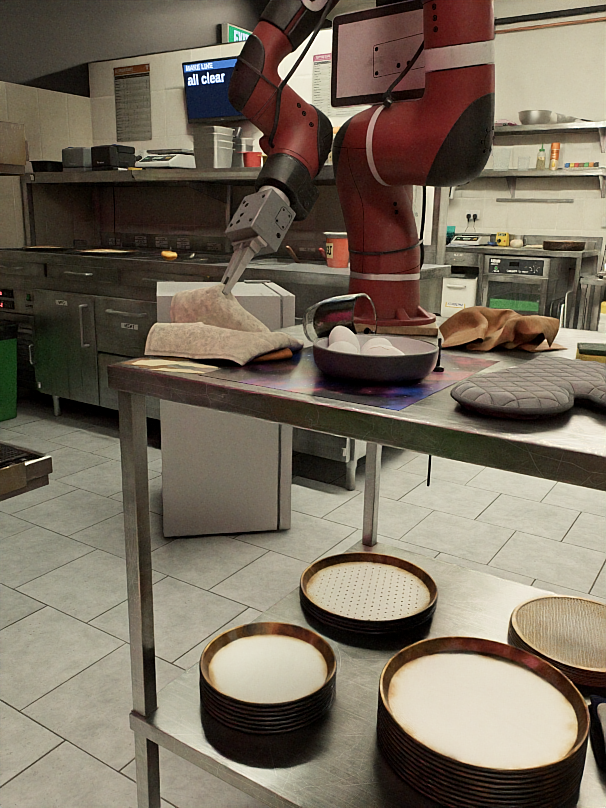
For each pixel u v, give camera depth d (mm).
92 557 2349
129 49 4610
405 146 1146
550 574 2299
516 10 5688
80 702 1653
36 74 4081
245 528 2523
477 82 1067
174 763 1476
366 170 1219
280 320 2371
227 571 2275
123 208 4445
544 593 1555
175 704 1179
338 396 848
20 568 2267
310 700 1106
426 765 971
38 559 2328
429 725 1035
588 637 1360
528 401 751
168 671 1772
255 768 1046
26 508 2728
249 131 3820
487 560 2385
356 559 1627
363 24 1287
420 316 1365
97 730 1565
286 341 1053
